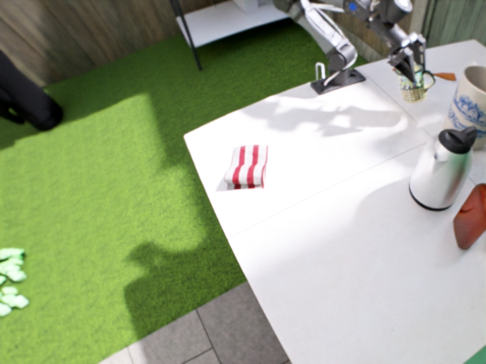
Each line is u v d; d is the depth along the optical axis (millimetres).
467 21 1338
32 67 2119
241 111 945
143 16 2249
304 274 718
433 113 951
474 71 765
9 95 1763
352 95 978
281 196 805
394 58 743
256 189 814
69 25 2047
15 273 1446
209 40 2120
